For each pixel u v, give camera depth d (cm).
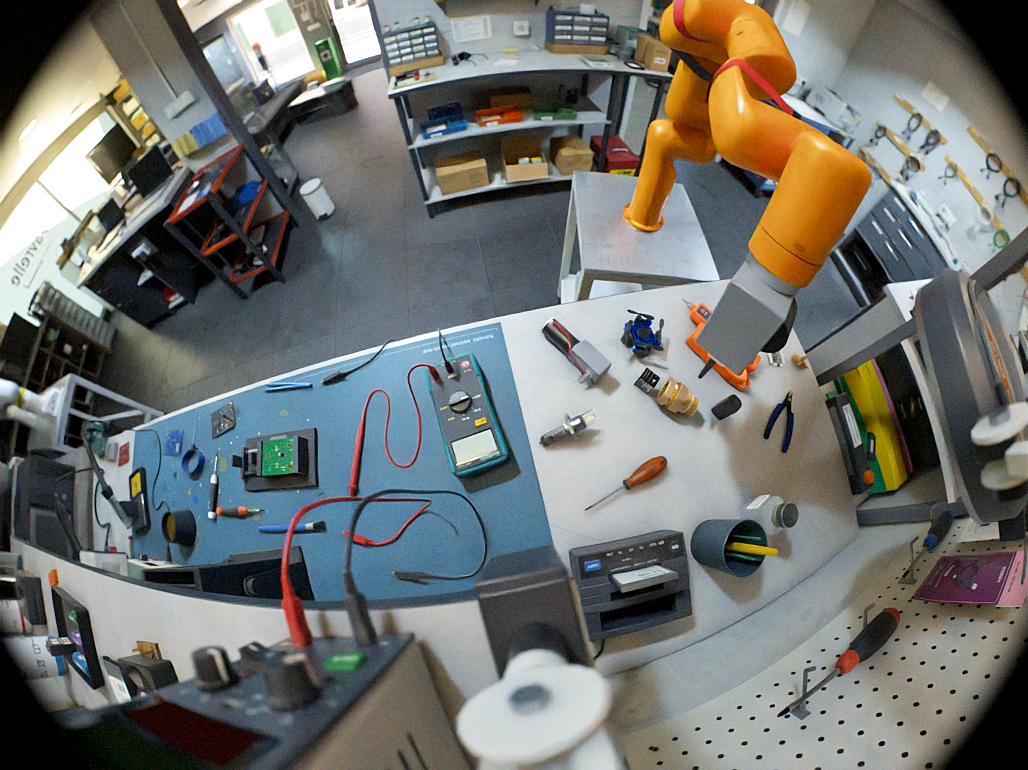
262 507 44.4
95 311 173.0
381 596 40.0
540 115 136.2
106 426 136.0
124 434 49.5
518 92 138.5
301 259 183.0
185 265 167.5
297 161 238.5
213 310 174.8
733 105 18.3
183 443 48.5
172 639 10.8
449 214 187.9
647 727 21.8
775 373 50.4
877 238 125.4
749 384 48.1
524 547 42.5
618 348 52.8
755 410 48.1
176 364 160.9
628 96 157.9
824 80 113.4
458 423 45.1
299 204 207.6
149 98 57.5
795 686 16.0
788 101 123.2
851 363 42.0
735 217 187.1
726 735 14.8
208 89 78.1
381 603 14.0
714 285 57.3
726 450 46.1
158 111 68.2
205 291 183.2
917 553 19.3
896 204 99.1
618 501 44.4
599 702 5.4
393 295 166.9
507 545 42.7
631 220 80.4
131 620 10.4
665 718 22.3
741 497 43.3
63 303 111.3
